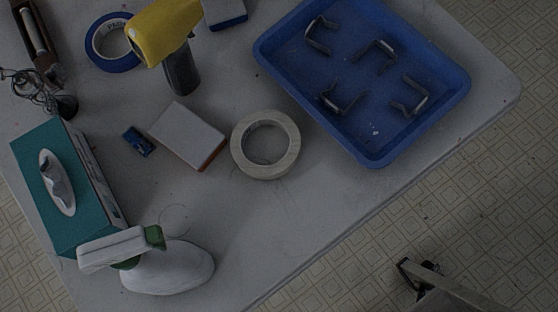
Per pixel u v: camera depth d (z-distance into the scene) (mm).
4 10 951
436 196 1473
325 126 767
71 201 721
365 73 815
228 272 747
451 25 827
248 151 802
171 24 681
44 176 712
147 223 786
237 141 784
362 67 819
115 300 755
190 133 792
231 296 736
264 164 792
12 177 840
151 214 790
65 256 717
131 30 673
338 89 812
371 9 831
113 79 874
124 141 835
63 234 707
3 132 869
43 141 757
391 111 789
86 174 732
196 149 783
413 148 770
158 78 864
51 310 1510
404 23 805
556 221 1411
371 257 1443
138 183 809
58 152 748
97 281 767
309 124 804
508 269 1388
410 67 808
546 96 1525
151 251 594
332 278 1438
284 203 769
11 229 1607
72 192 725
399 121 782
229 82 845
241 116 823
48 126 764
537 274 1375
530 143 1487
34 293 1533
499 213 1437
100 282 766
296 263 739
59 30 921
